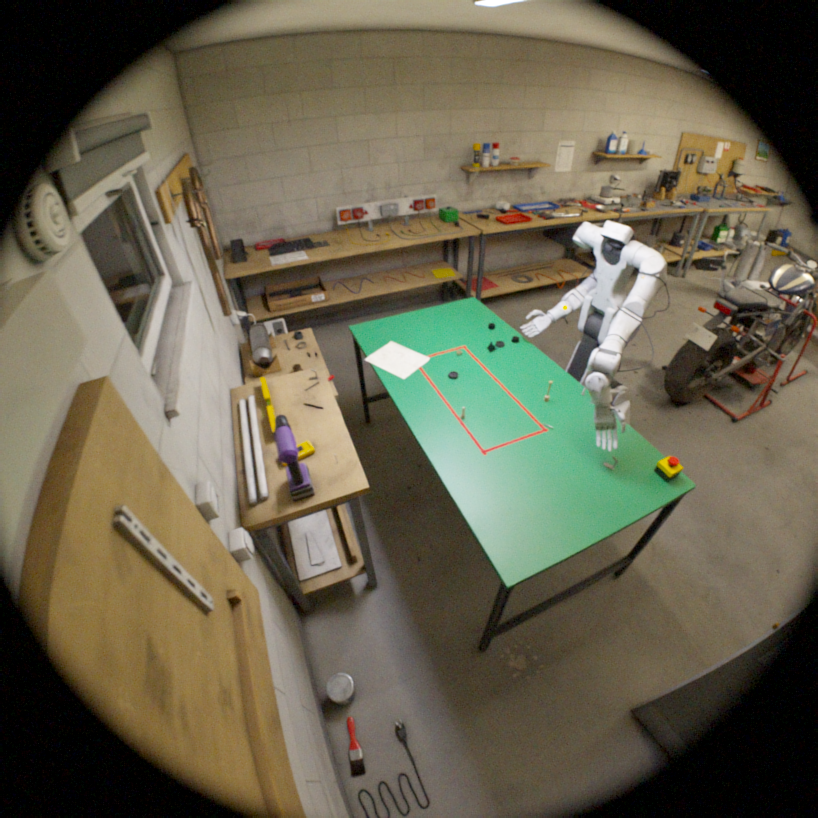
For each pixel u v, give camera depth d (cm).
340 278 367.5
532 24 219.8
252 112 258.2
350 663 165.4
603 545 204.2
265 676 82.2
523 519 130.3
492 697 153.3
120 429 52.7
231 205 293.1
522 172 366.1
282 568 151.2
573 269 426.4
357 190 323.0
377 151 308.6
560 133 352.8
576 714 145.8
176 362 99.8
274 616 130.2
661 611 175.2
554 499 135.8
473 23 229.4
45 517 34.6
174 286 137.4
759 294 234.7
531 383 184.9
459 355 203.8
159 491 60.4
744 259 385.5
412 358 203.2
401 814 121.3
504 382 186.1
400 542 210.3
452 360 201.0
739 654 89.0
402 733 142.1
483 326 225.8
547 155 363.3
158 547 51.4
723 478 232.5
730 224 528.1
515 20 209.7
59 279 51.3
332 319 391.2
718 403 281.9
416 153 320.7
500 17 202.5
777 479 228.4
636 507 131.6
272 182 294.3
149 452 60.9
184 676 47.3
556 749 136.5
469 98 305.5
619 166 399.3
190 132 250.5
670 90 356.6
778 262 525.2
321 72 257.5
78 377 51.9
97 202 77.8
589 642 167.7
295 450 116.8
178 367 98.0
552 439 157.4
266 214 307.8
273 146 278.2
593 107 345.7
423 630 175.8
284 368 233.0
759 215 541.5
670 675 152.9
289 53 241.8
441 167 336.1
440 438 159.5
